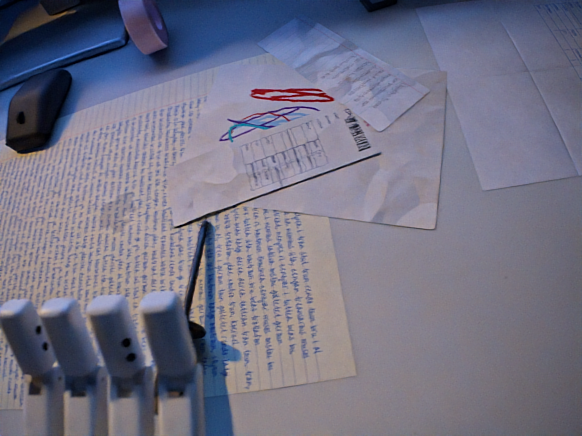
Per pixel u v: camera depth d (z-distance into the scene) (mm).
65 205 360
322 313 266
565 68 310
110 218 340
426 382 233
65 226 348
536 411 210
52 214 359
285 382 251
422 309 253
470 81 324
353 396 239
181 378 147
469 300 249
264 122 349
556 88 303
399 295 260
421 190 289
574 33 325
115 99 411
